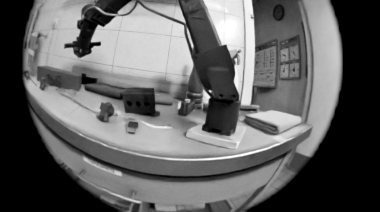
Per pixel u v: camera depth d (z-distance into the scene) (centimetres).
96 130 16.3
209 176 17.9
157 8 74.0
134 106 30.3
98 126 18.0
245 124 29.8
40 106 11.6
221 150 16.7
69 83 34.4
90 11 31.9
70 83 34.7
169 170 13.6
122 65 68.9
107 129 18.1
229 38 76.3
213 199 16.8
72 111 19.1
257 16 262.8
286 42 167.8
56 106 16.8
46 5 64.4
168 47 72.3
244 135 22.4
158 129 23.7
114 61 68.7
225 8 78.3
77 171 13.9
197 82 48.4
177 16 74.6
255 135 21.7
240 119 34.9
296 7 135.6
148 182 16.6
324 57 66.7
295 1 134.9
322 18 63.2
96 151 12.7
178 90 68.3
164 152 15.3
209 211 31.8
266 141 17.8
